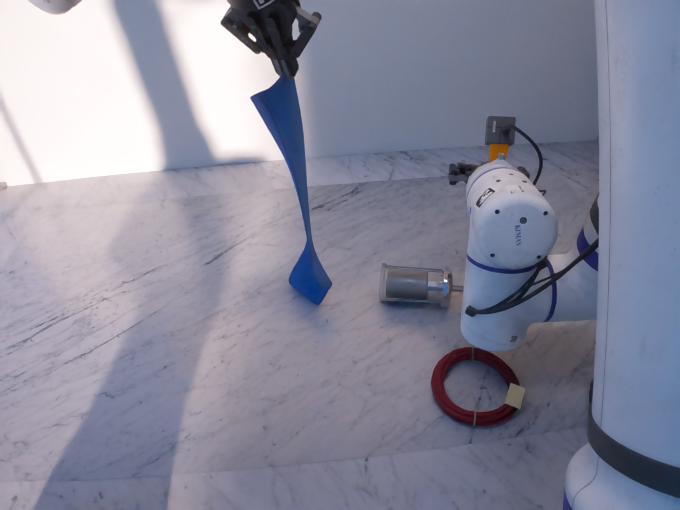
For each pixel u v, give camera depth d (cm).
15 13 96.9
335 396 71.3
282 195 116.1
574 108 128.5
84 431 67.0
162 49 107.0
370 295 88.1
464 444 64.4
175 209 112.9
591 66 120.4
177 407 70.2
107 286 92.0
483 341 64.3
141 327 83.2
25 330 83.0
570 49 116.7
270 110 58.6
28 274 95.5
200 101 116.7
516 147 133.4
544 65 119.2
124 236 104.9
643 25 21.4
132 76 110.3
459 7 107.6
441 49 114.1
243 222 107.7
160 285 91.8
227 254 98.8
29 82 107.7
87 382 73.9
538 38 114.2
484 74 119.6
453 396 70.6
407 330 81.2
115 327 83.3
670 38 20.3
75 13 99.0
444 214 107.9
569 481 28.5
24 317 85.6
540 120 130.2
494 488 59.4
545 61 118.5
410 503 58.4
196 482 61.1
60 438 66.0
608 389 25.6
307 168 126.5
